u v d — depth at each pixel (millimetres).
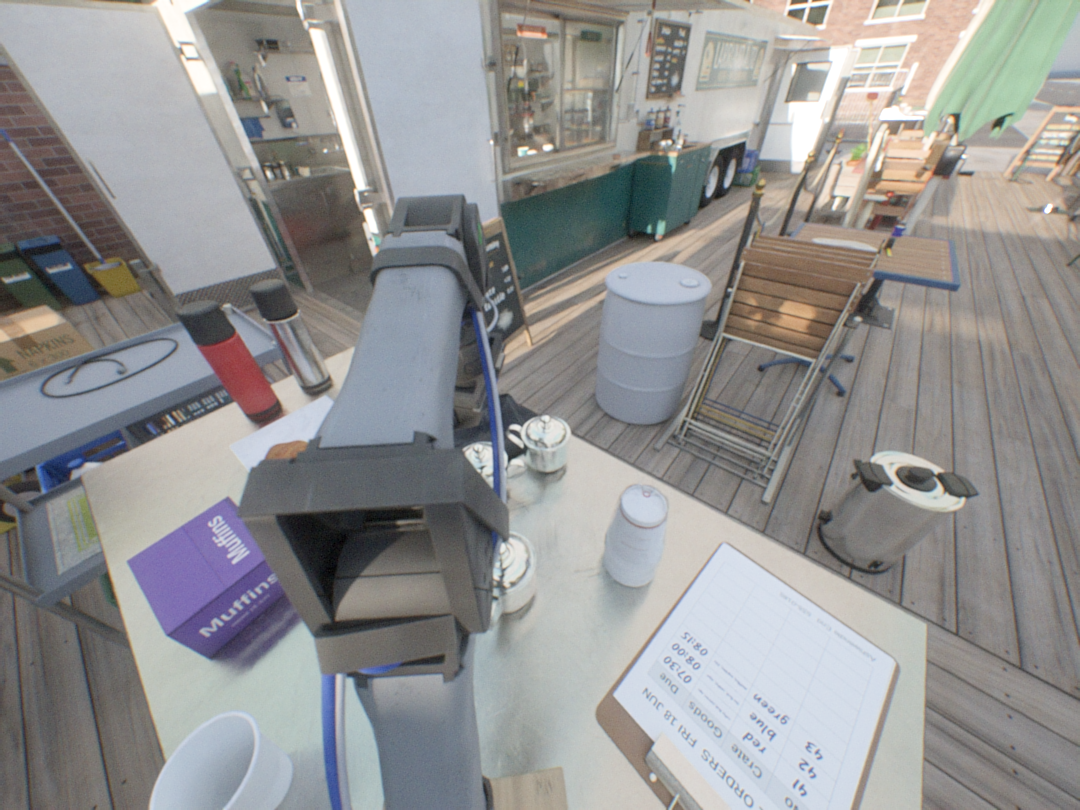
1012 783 961
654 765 395
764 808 371
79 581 948
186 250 2852
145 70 2369
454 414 448
